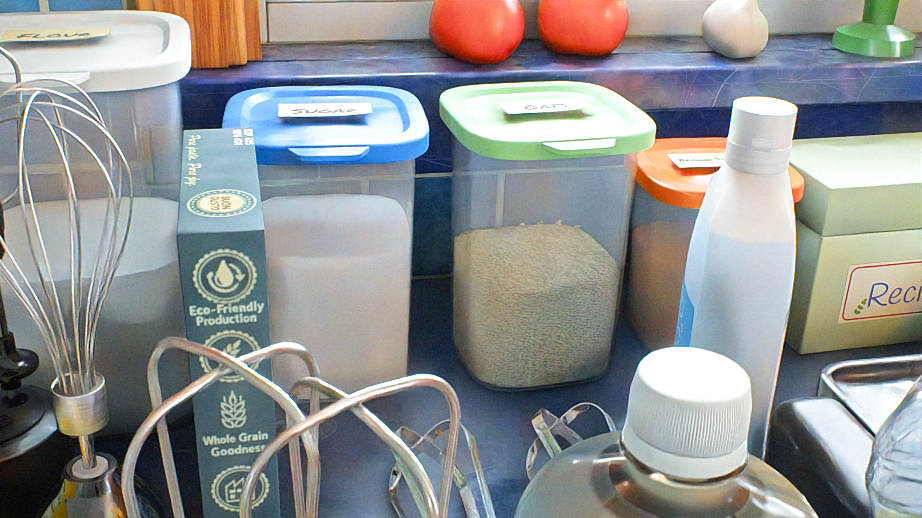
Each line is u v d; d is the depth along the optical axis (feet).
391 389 0.698
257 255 1.412
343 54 2.461
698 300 1.789
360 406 0.684
